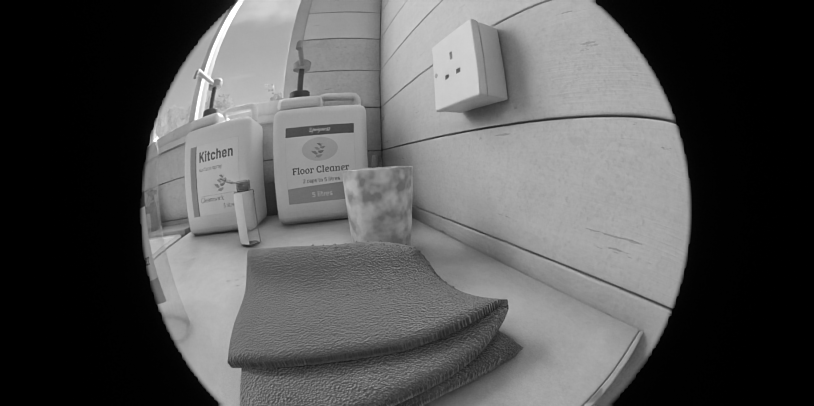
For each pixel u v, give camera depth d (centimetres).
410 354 9.9
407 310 12.8
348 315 12.3
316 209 43.3
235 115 46.1
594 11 7.6
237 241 32.1
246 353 7.8
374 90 59.1
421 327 11.1
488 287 19.1
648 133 8.3
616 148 11.3
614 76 9.5
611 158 11.8
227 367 8.0
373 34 55.4
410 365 9.2
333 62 53.4
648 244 9.3
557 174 16.8
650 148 8.4
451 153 31.4
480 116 24.7
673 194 6.9
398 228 25.3
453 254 26.9
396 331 10.9
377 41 56.3
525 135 19.3
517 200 21.5
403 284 15.9
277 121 37.7
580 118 13.7
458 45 20.0
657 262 8.3
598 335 10.2
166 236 31.7
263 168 51.8
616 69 9.0
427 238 33.1
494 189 24.4
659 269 8.1
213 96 34.1
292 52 48.5
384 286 15.5
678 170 6.1
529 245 20.4
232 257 25.3
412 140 43.0
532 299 16.3
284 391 6.6
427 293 14.8
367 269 16.8
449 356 9.6
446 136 32.1
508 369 9.9
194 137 30.1
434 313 12.2
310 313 12.1
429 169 38.0
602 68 10.2
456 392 8.9
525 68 17.3
